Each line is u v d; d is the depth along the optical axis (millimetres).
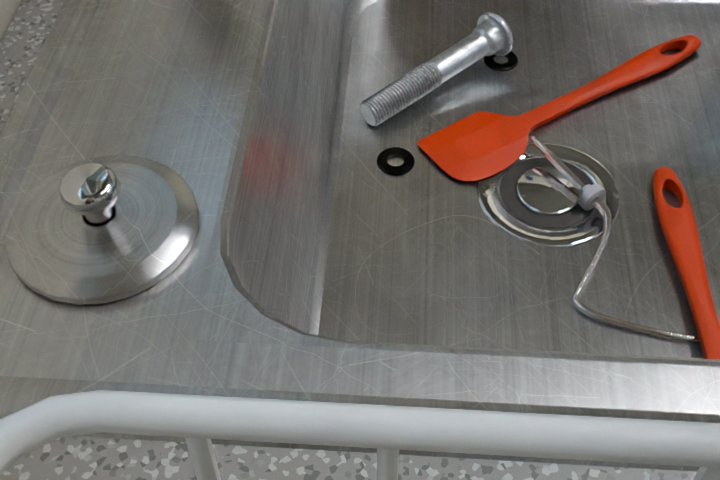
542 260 521
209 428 129
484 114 597
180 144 341
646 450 125
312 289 504
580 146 583
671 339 483
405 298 504
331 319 496
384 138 590
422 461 257
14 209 320
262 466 257
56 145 341
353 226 540
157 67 371
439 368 275
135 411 129
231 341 282
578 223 540
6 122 354
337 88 616
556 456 128
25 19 398
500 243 530
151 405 130
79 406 130
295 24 452
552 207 544
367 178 566
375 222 542
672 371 273
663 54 629
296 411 129
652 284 509
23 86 368
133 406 130
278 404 130
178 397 131
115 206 309
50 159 337
